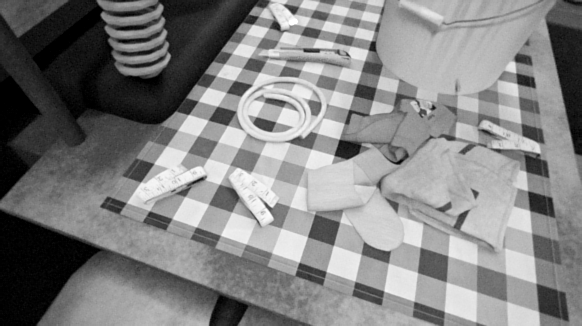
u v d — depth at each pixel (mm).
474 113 612
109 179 515
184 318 440
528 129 592
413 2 540
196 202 493
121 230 466
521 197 510
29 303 1345
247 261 445
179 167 523
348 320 405
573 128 1217
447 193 480
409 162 513
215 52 681
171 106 584
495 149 564
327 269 439
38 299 1355
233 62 681
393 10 606
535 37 763
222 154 545
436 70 603
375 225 475
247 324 443
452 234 470
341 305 415
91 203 490
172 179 500
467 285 431
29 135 588
